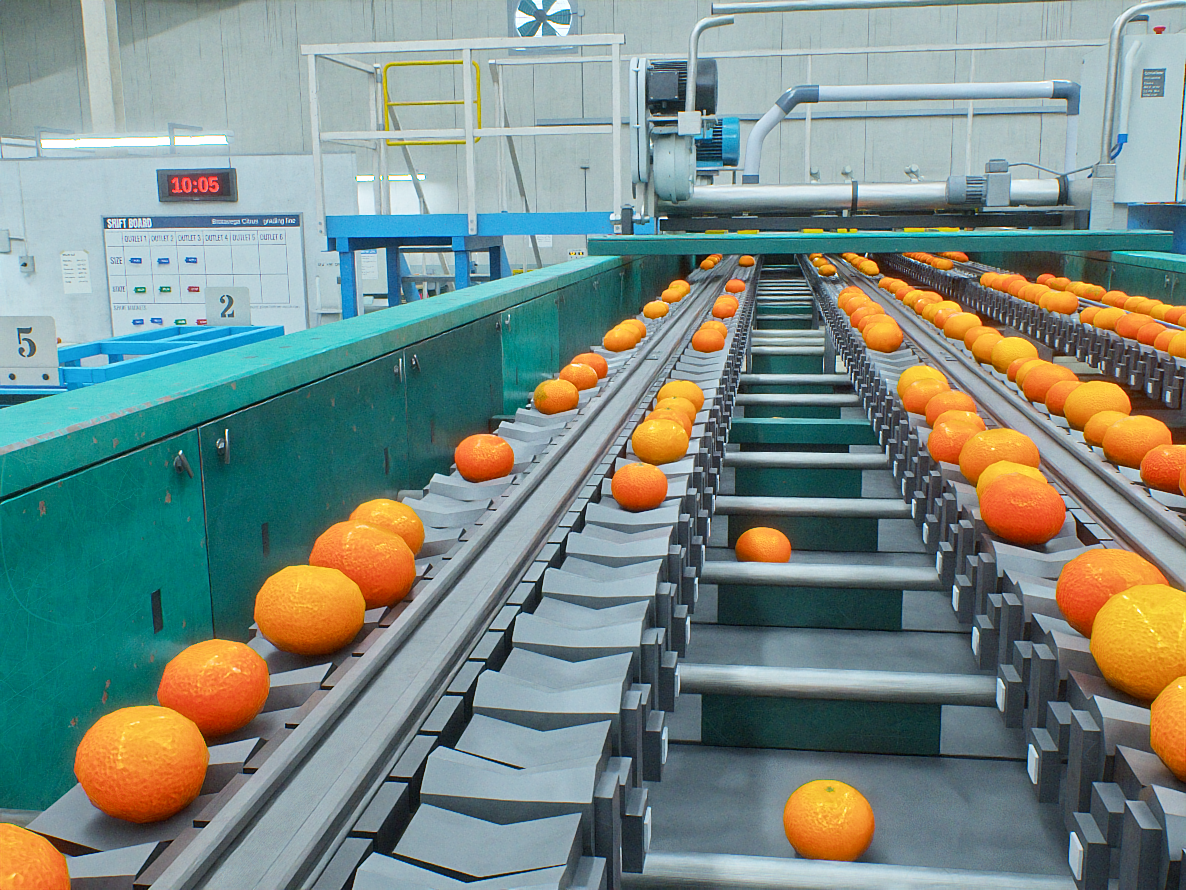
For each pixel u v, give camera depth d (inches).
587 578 32.39
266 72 687.45
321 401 53.40
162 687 23.39
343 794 19.25
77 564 34.72
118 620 36.96
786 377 107.17
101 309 337.57
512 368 92.73
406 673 25.22
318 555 30.06
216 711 23.03
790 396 95.75
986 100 634.27
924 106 639.33
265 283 328.06
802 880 27.01
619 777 22.71
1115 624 24.65
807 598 50.34
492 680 24.84
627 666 26.46
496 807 20.83
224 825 18.32
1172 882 19.06
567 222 256.91
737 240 155.64
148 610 38.74
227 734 23.74
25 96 711.24
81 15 696.86
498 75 295.02
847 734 38.86
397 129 312.47
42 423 34.99
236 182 324.04
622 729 24.33
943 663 46.40
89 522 35.30
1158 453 41.39
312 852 17.75
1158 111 162.34
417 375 67.84
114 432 36.58
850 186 182.21
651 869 27.51
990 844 33.22
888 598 49.83
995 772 37.43
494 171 679.31
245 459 45.75
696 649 48.25
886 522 67.22
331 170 320.32
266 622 26.98
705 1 645.29
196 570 41.95
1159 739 21.03
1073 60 624.40
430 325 70.28
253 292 329.06
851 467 72.40
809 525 61.73
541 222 257.72
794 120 650.35
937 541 43.19
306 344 55.27
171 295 332.71
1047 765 25.00
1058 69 626.28
